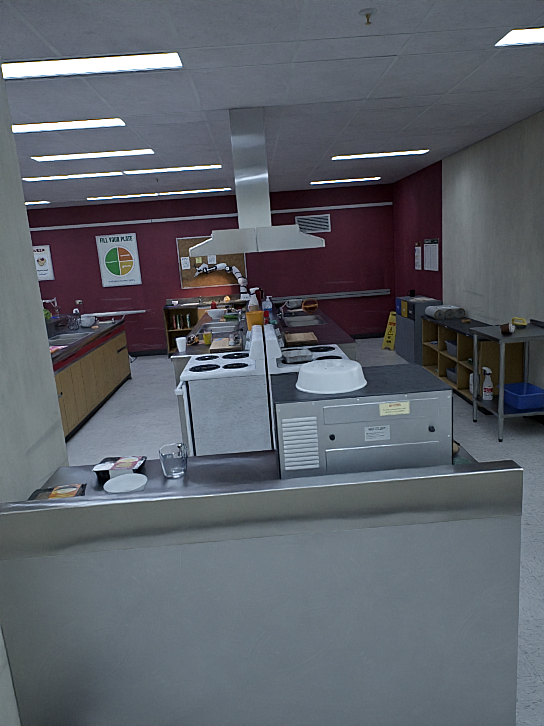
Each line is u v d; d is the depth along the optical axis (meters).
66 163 5.170
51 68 2.671
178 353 4.649
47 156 4.776
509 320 5.291
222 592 1.685
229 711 1.781
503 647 1.770
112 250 9.205
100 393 6.316
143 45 2.451
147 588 1.671
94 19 2.153
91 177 6.132
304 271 9.421
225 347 4.530
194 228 9.191
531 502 3.446
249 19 2.259
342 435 1.746
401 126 4.620
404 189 8.497
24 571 1.642
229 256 9.300
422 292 7.991
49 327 6.474
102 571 1.653
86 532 1.620
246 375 3.783
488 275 5.686
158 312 9.475
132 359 9.232
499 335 4.380
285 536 1.652
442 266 7.054
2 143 1.962
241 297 9.217
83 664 1.721
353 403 1.724
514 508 1.660
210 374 3.771
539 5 2.342
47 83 2.866
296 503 1.627
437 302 7.130
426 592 1.714
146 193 8.017
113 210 9.076
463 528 1.670
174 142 4.578
